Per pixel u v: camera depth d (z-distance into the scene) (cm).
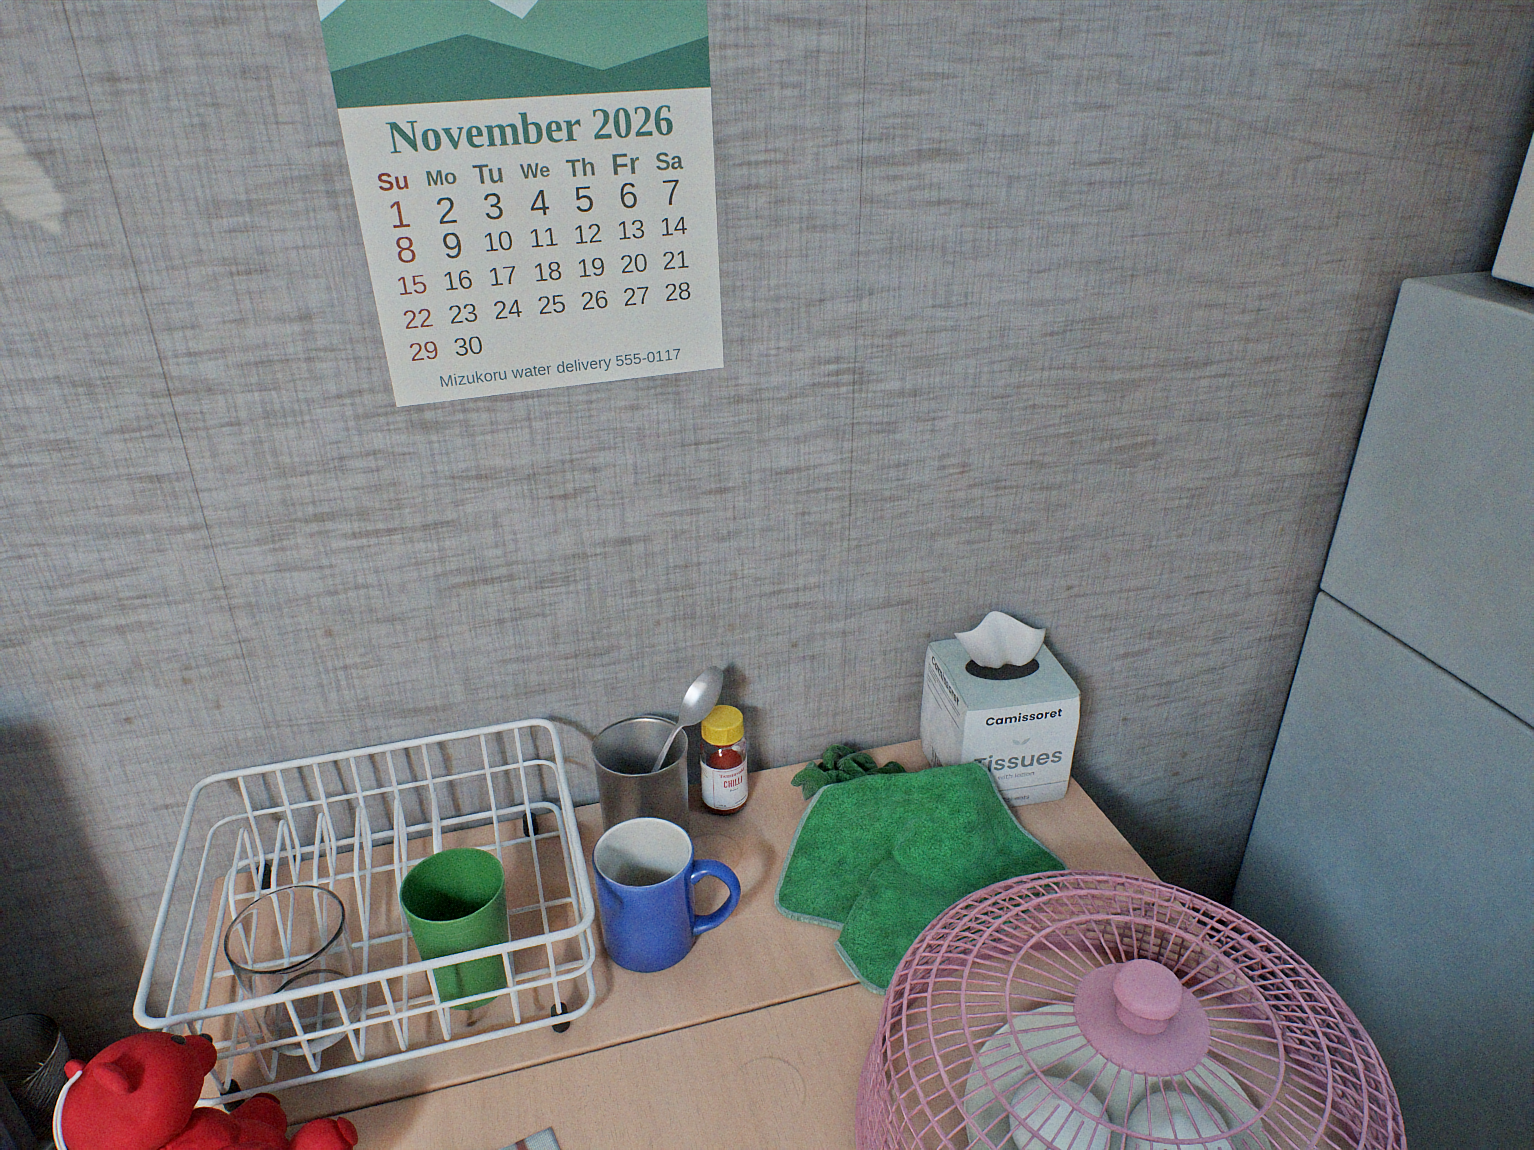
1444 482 97.2
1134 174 89.6
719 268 82.9
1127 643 114.9
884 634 104.4
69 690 83.0
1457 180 99.7
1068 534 105.5
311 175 71.7
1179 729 123.9
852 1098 73.5
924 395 93.5
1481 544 94.4
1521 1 92.8
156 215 70.0
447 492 84.7
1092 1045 62.6
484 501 86.0
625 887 78.5
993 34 80.8
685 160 78.4
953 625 106.5
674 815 92.9
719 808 98.6
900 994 77.1
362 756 93.5
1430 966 106.5
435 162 73.5
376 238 74.6
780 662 102.2
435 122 72.4
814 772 97.5
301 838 95.5
